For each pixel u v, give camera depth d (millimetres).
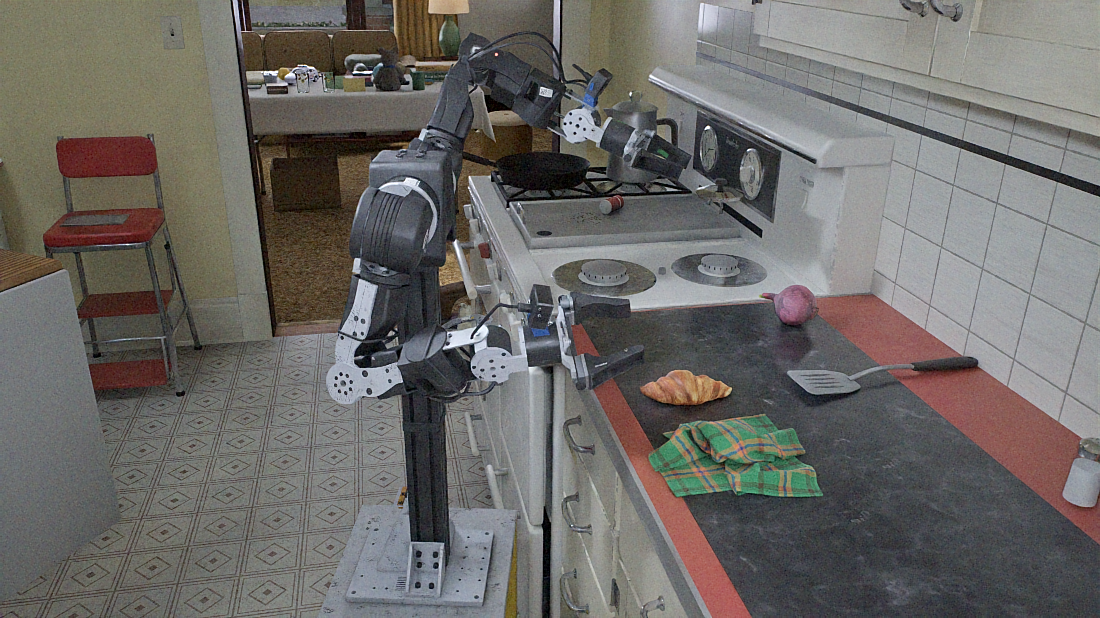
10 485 2134
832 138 1570
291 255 4573
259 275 3493
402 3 7618
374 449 2836
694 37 2540
